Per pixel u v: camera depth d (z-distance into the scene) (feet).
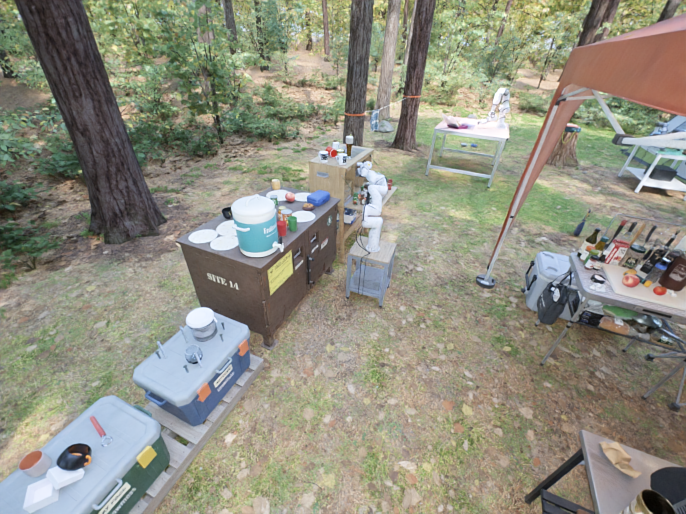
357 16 12.847
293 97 45.020
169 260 10.915
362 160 10.341
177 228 12.820
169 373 5.502
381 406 6.731
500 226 14.304
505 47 60.130
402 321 8.916
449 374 7.491
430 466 5.780
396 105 47.215
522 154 25.646
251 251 6.342
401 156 23.443
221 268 6.823
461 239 13.106
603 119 40.086
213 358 5.814
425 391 7.080
